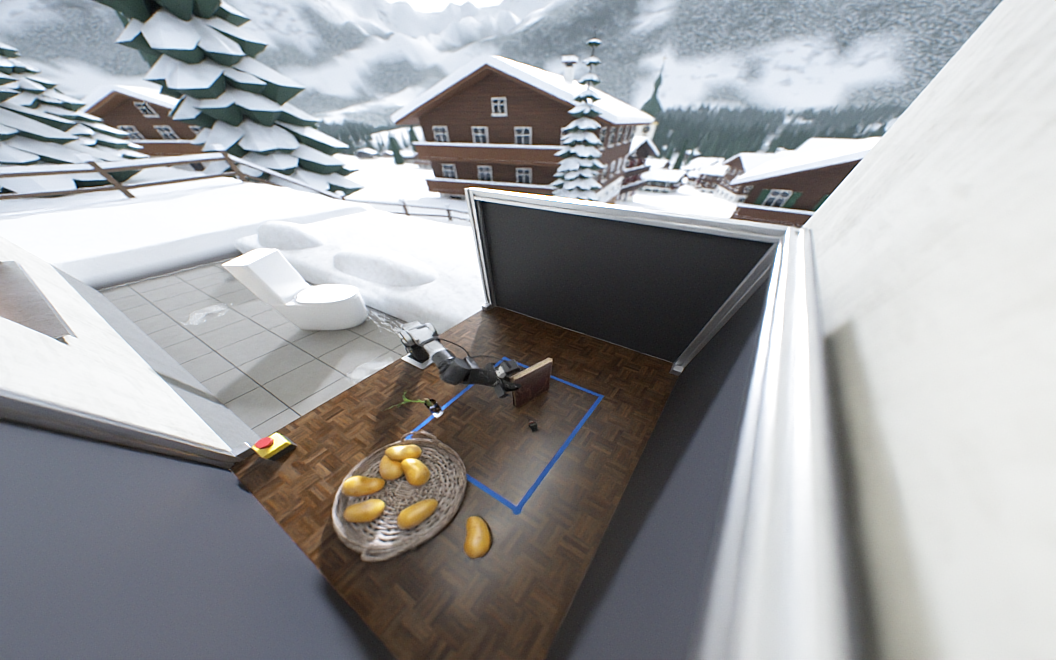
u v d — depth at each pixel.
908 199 0.595
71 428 0.525
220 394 1.895
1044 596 0.176
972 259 0.366
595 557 0.620
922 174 0.602
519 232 1.060
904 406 0.333
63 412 0.507
